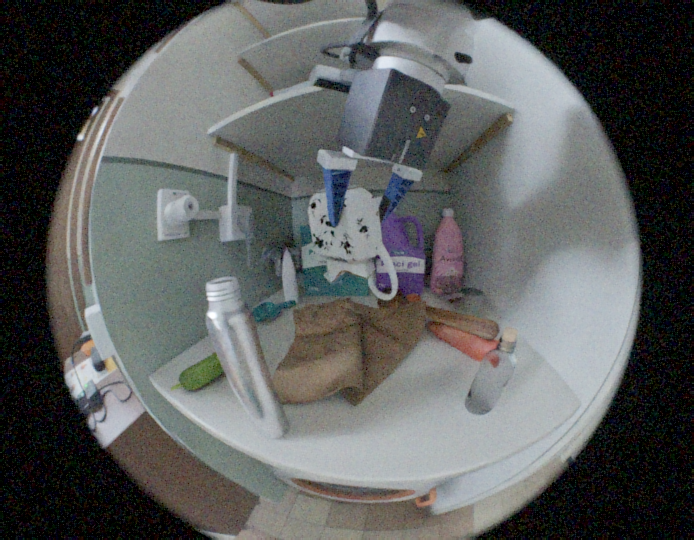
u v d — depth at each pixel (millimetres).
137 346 141
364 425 141
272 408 117
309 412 160
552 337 142
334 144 426
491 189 320
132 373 115
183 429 166
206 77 155
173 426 148
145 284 175
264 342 301
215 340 93
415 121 103
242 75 255
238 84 263
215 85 196
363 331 307
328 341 245
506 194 265
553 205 137
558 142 74
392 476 79
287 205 676
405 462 91
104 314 89
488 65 103
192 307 277
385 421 143
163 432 135
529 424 70
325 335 269
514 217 253
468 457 75
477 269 438
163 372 167
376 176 632
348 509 296
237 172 382
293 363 200
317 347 237
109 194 83
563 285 132
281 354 269
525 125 129
